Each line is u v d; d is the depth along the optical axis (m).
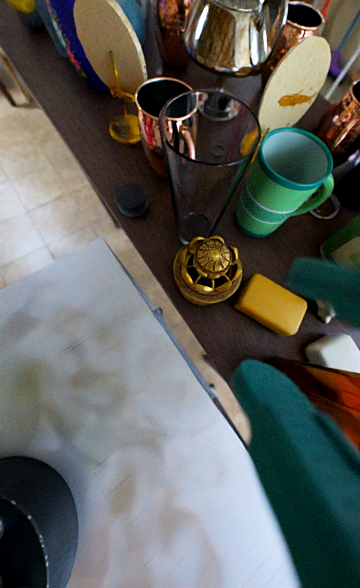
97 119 0.329
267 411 0.052
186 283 0.207
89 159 0.304
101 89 0.347
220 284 0.215
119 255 1.092
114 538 0.187
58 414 0.211
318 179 0.206
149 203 0.292
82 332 0.236
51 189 1.171
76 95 0.340
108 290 0.253
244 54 0.256
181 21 0.319
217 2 0.232
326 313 0.248
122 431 0.211
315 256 0.292
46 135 1.281
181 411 0.222
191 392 0.228
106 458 0.204
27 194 1.148
